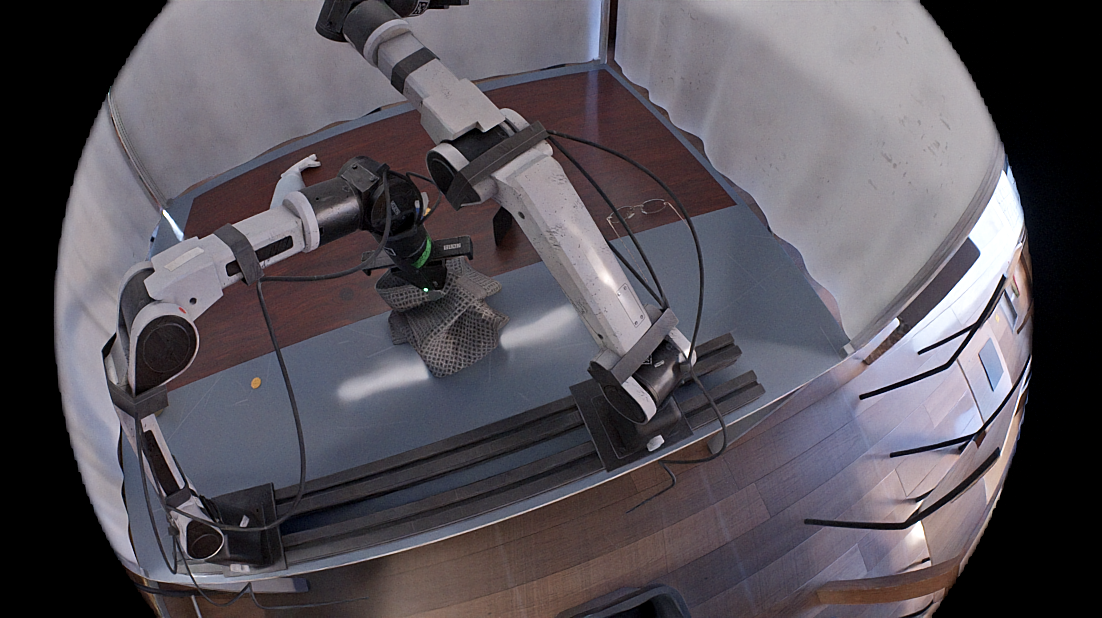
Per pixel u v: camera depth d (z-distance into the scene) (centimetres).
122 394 20.9
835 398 130.1
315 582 103.4
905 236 47.8
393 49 34.8
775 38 56.8
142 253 80.2
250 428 58.6
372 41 34.0
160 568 42.7
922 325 143.6
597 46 113.8
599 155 89.7
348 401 61.3
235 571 42.2
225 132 87.8
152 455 26.3
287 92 89.3
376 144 95.8
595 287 38.1
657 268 72.9
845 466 116.9
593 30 107.7
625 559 108.4
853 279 62.7
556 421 55.2
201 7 55.7
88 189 51.3
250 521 44.4
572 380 62.5
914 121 38.6
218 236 28.5
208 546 34.1
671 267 73.0
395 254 47.5
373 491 50.6
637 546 110.2
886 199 49.9
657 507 115.9
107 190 61.9
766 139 71.8
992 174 25.6
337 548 46.1
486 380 62.8
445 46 98.5
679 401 60.1
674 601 68.3
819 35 48.7
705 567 105.4
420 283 58.6
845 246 61.3
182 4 49.0
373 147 95.2
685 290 70.4
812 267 70.5
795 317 66.9
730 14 65.3
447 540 112.4
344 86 94.5
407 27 35.2
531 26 100.7
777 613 94.7
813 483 115.4
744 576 102.6
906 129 40.6
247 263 29.3
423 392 62.0
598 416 54.5
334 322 68.9
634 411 41.8
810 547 104.5
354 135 99.0
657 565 106.9
